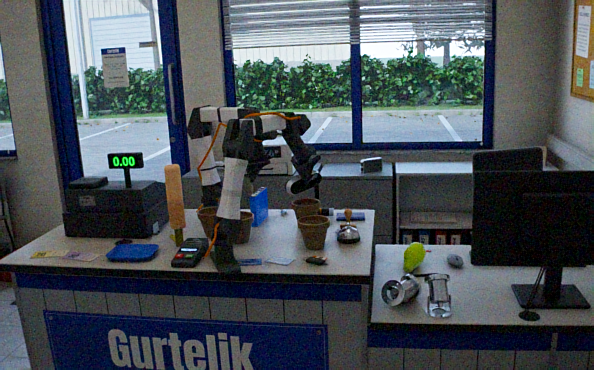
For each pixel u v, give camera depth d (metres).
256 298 1.792
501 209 1.772
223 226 1.751
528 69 3.524
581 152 2.952
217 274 1.737
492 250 1.811
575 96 3.087
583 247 1.732
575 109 3.145
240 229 1.934
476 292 1.876
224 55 3.881
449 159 3.757
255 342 1.834
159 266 1.791
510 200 1.760
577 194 1.696
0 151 4.377
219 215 1.769
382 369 1.788
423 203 3.815
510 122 3.629
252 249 1.910
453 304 1.799
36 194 4.344
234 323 1.828
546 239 1.745
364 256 1.801
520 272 2.016
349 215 2.060
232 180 1.751
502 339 1.695
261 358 1.846
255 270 1.727
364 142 3.906
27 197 4.365
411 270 2.059
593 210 1.724
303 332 1.795
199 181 3.604
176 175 1.889
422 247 2.116
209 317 1.840
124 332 1.909
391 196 3.427
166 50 3.937
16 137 4.244
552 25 3.430
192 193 3.634
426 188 3.785
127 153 2.029
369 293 1.952
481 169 2.831
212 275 1.741
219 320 1.834
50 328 1.960
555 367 1.692
